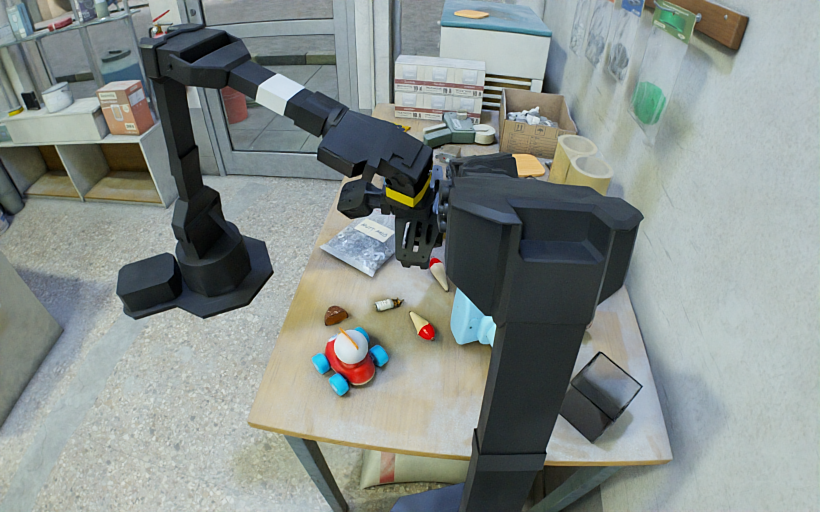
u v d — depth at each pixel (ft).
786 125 1.089
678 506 1.443
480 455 0.704
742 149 1.356
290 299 5.534
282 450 3.944
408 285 2.334
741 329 1.297
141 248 6.278
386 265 2.453
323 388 1.838
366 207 1.720
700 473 1.360
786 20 1.021
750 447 1.109
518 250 0.542
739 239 1.367
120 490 3.401
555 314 0.578
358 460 3.900
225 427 4.094
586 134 3.408
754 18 1.199
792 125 1.058
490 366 0.690
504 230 0.583
